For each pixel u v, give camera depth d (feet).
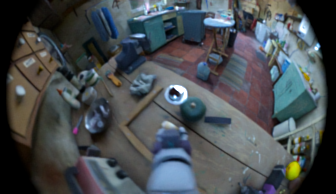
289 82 1.390
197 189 0.461
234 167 0.514
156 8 5.604
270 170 0.275
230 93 3.973
